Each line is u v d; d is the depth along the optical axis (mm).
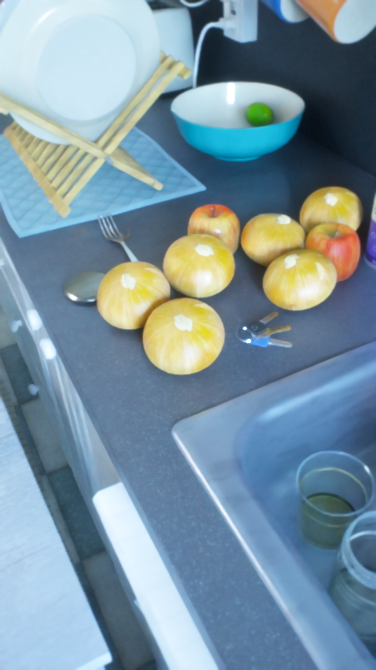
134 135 1203
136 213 969
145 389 664
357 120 1032
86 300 779
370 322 739
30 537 703
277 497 699
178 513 542
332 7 678
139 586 553
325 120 1112
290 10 779
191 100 1165
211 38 1390
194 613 483
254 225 812
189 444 598
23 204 995
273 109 1177
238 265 844
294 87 1164
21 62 820
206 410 632
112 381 675
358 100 1013
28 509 733
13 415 1849
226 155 1054
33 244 907
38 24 795
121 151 1087
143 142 1176
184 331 645
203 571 498
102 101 910
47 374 1253
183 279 755
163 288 721
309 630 453
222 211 832
